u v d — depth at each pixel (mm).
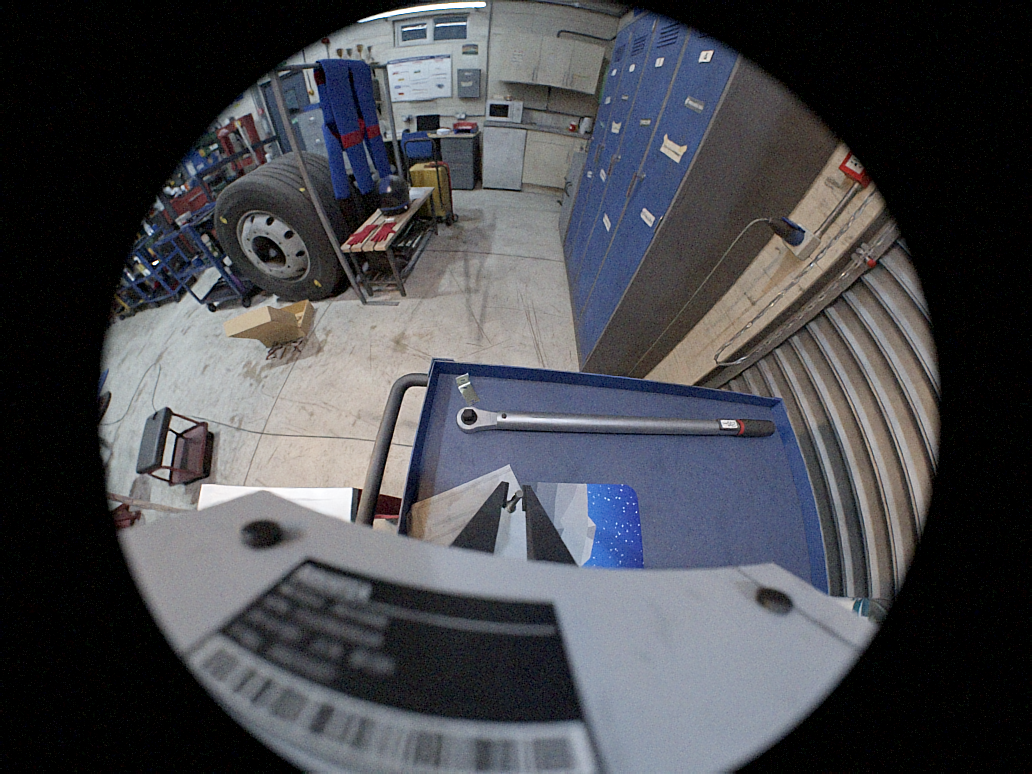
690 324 1008
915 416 212
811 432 521
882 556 239
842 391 427
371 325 1485
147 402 972
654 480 330
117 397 892
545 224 2401
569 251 1870
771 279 599
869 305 322
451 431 334
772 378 684
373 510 260
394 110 2025
